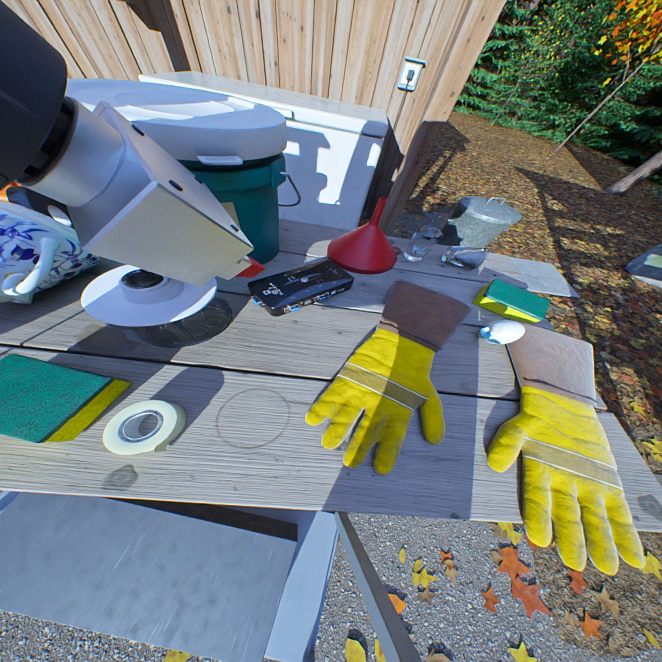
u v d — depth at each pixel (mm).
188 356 245
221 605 454
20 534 475
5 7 65
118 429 180
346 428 208
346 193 1376
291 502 180
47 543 472
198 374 234
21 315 247
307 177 1306
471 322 343
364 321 313
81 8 1137
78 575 452
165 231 109
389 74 1256
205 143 176
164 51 1250
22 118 69
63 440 175
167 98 218
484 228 1357
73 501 516
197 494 175
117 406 205
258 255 333
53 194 97
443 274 414
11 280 217
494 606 661
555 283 1849
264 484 185
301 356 264
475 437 233
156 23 1160
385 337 280
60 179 91
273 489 183
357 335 296
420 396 239
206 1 1085
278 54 1231
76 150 86
